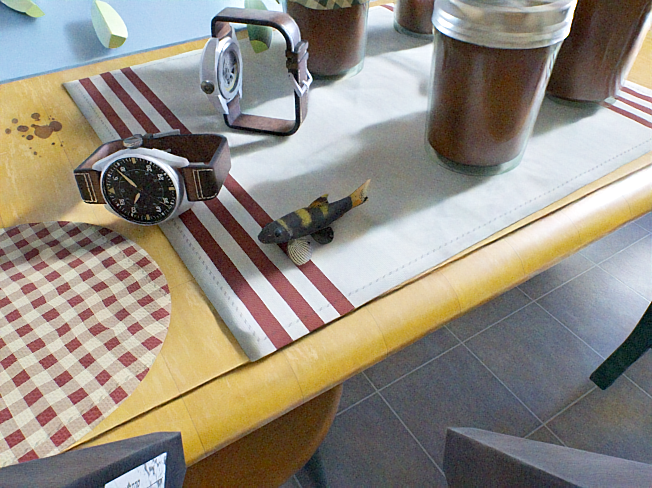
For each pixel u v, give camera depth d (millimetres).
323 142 357
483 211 301
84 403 212
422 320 259
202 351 232
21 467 70
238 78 363
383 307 255
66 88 418
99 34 482
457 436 103
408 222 295
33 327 241
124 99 404
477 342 1169
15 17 532
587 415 1038
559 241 297
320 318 244
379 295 256
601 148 350
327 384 238
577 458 73
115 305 251
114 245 281
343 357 241
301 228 269
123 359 228
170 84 422
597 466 67
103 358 228
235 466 501
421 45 478
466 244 281
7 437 202
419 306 259
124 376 221
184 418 214
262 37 462
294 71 328
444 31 280
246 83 423
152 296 255
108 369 224
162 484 96
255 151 349
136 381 220
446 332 1190
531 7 258
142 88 418
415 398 1068
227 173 313
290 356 235
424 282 267
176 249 280
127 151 272
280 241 264
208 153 330
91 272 267
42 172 335
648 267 1339
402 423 1027
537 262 290
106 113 388
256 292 257
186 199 293
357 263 270
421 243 281
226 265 270
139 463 84
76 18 529
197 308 251
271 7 549
